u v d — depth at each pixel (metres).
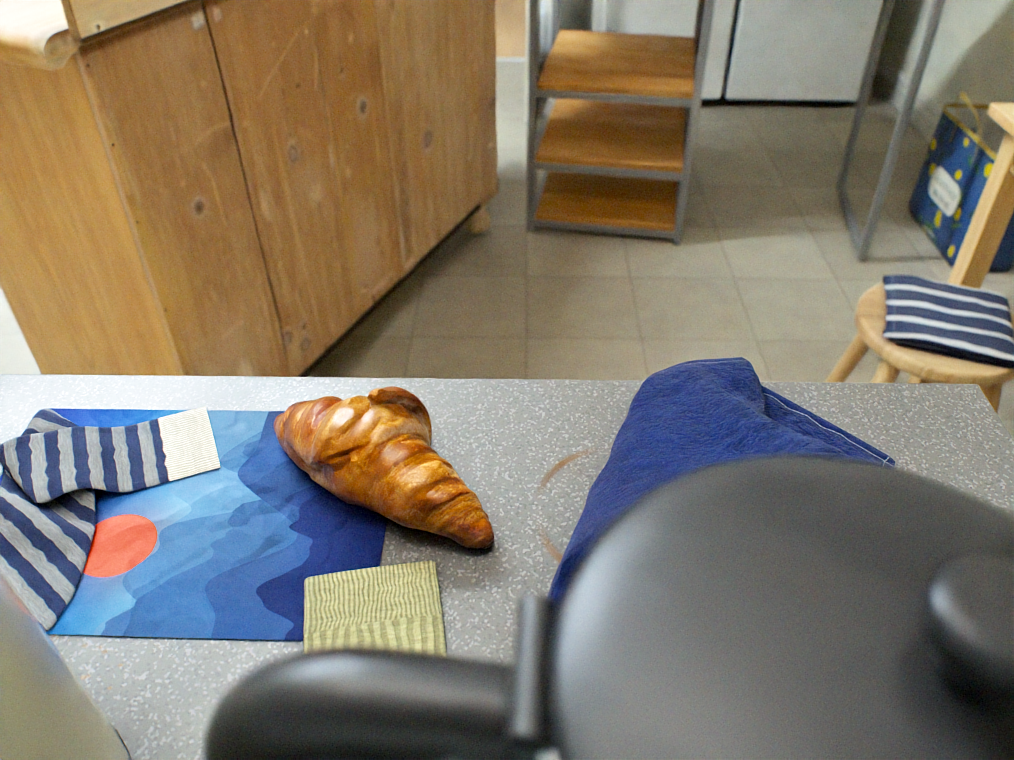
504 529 0.448
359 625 0.395
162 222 1.291
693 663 0.138
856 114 2.595
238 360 1.562
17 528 0.435
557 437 0.504
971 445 0.498
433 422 0.515
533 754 0.137
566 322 2.167
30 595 0.409
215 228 1.406
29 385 0.544
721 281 2.323
